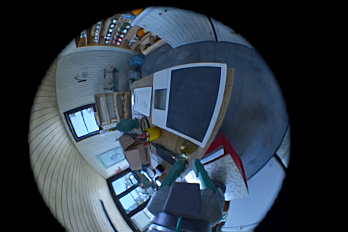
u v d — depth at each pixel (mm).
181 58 580
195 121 189
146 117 474
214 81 98
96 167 1953
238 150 523
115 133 2169
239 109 400
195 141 213
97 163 1954
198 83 132
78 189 543
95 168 1922
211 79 101
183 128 232
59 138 453
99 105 1320
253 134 314
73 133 964
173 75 170
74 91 576
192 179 555
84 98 902
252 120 294
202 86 129
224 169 297
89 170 1470
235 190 216
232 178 248
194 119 189
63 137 603
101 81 1014
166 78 195
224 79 77
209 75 99
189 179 587
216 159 353
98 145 1799
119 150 2619
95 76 805
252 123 302
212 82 104
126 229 771
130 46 545
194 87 146
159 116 304
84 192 671
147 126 504
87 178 1124
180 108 211
